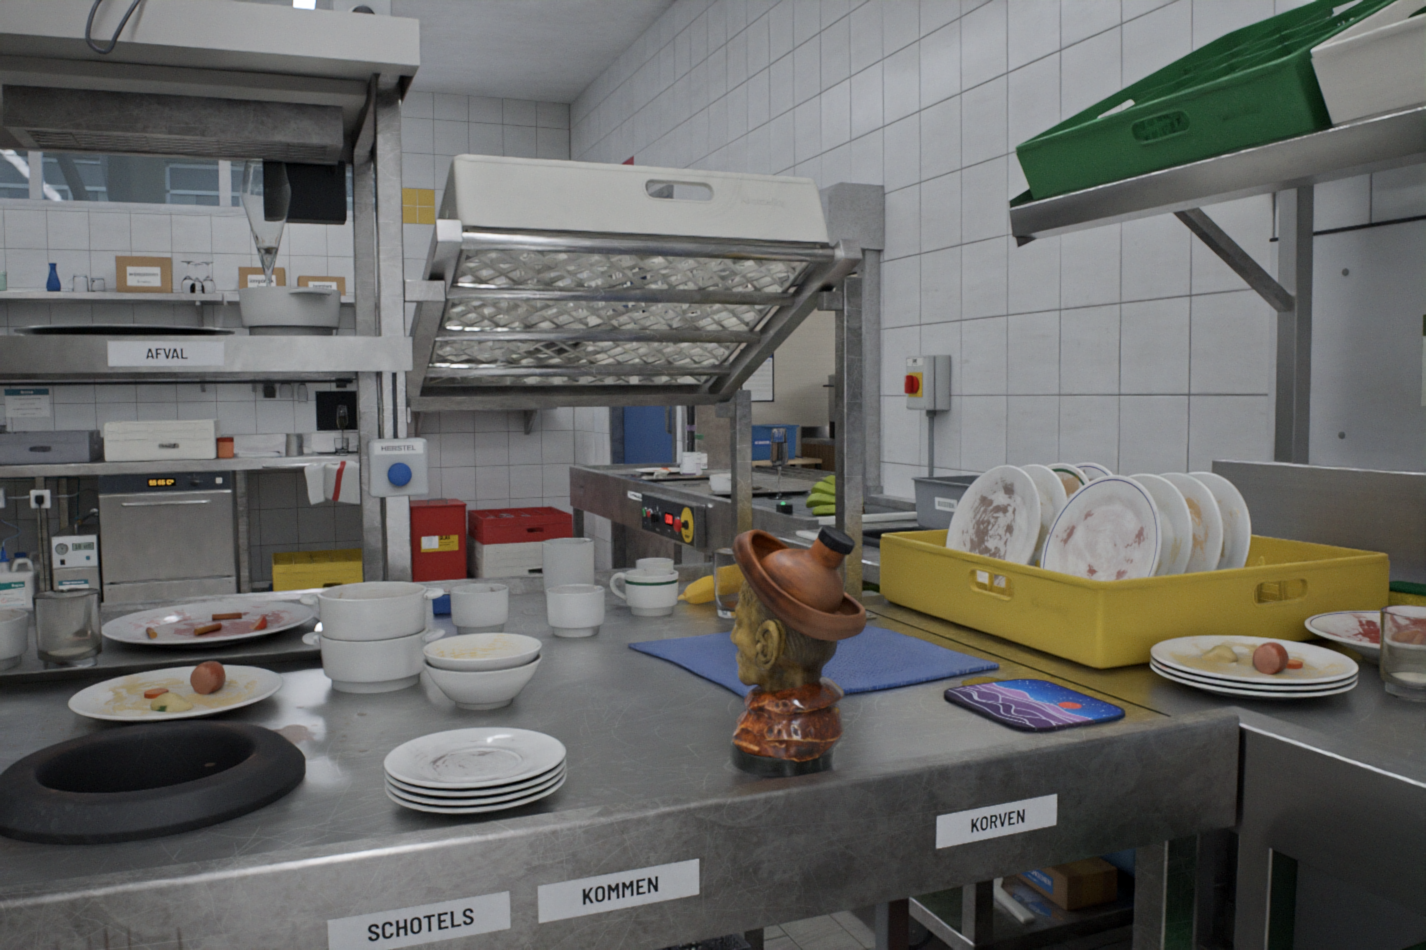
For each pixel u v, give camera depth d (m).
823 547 0.928
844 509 1.568
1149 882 1.029
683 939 0.803
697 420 4.773
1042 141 1.583
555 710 1.131
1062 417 2.567
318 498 5.395
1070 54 2.489
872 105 3.314
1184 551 1.345
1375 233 1.794
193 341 1.223
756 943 1.974
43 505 5.055
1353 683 1.123
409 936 0.728
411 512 5.900
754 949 1.973
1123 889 2.092
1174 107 1.354
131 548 5.198
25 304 5.556
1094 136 1.493
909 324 3.169
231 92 1.366
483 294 1.434
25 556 5.398
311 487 5.390
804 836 0.836
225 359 1.237
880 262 3.311
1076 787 0.931
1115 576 1.386
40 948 0.645
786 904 0.833
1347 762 0.900
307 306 1.293
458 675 1.101
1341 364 1.865
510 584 1.803
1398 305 1.761
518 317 1.565
